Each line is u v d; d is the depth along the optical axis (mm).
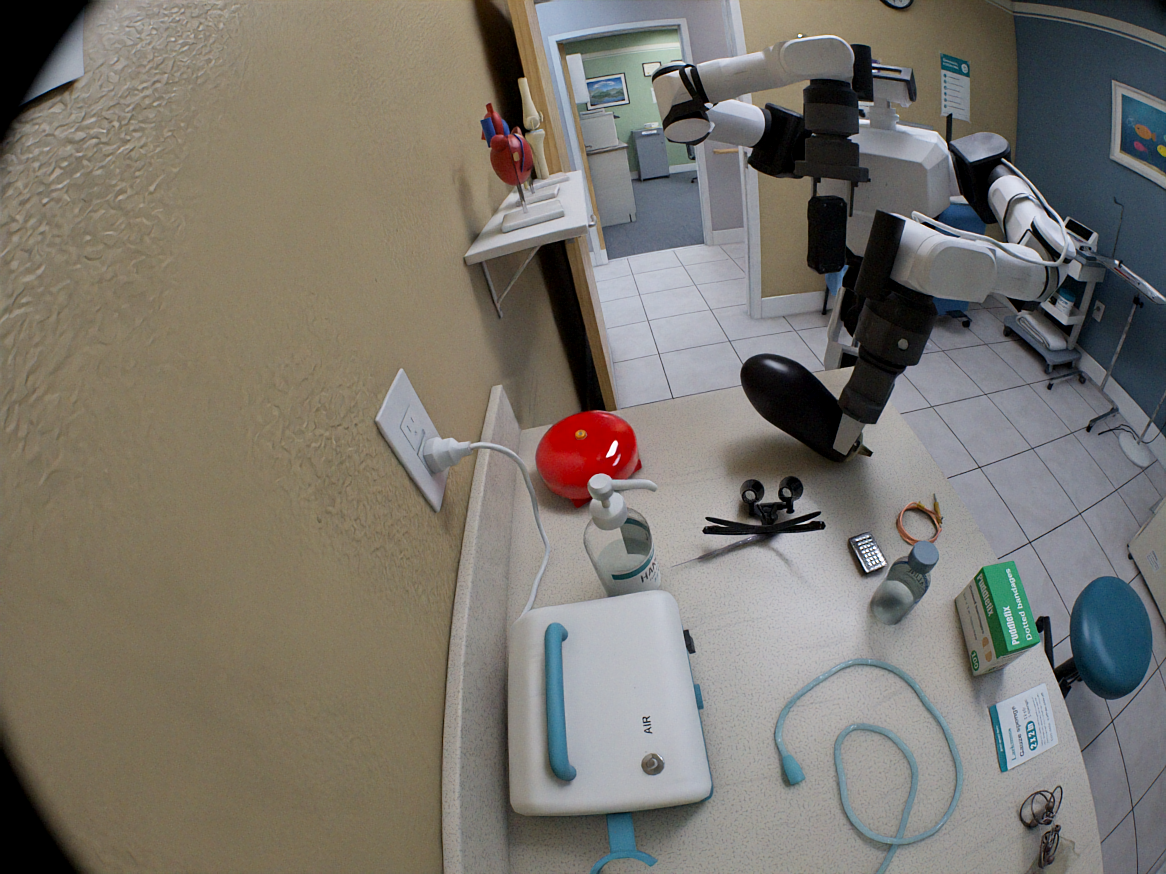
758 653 406
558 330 1528
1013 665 308
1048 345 1777
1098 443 1396
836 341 941
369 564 280
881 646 378
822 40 382
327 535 239
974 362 2014
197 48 78
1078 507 1220
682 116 541
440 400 467
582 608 368
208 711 104
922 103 1624
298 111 204
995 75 1362
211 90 108
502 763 348
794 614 429
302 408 234
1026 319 1916
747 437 630
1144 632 460
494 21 1005
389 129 366
